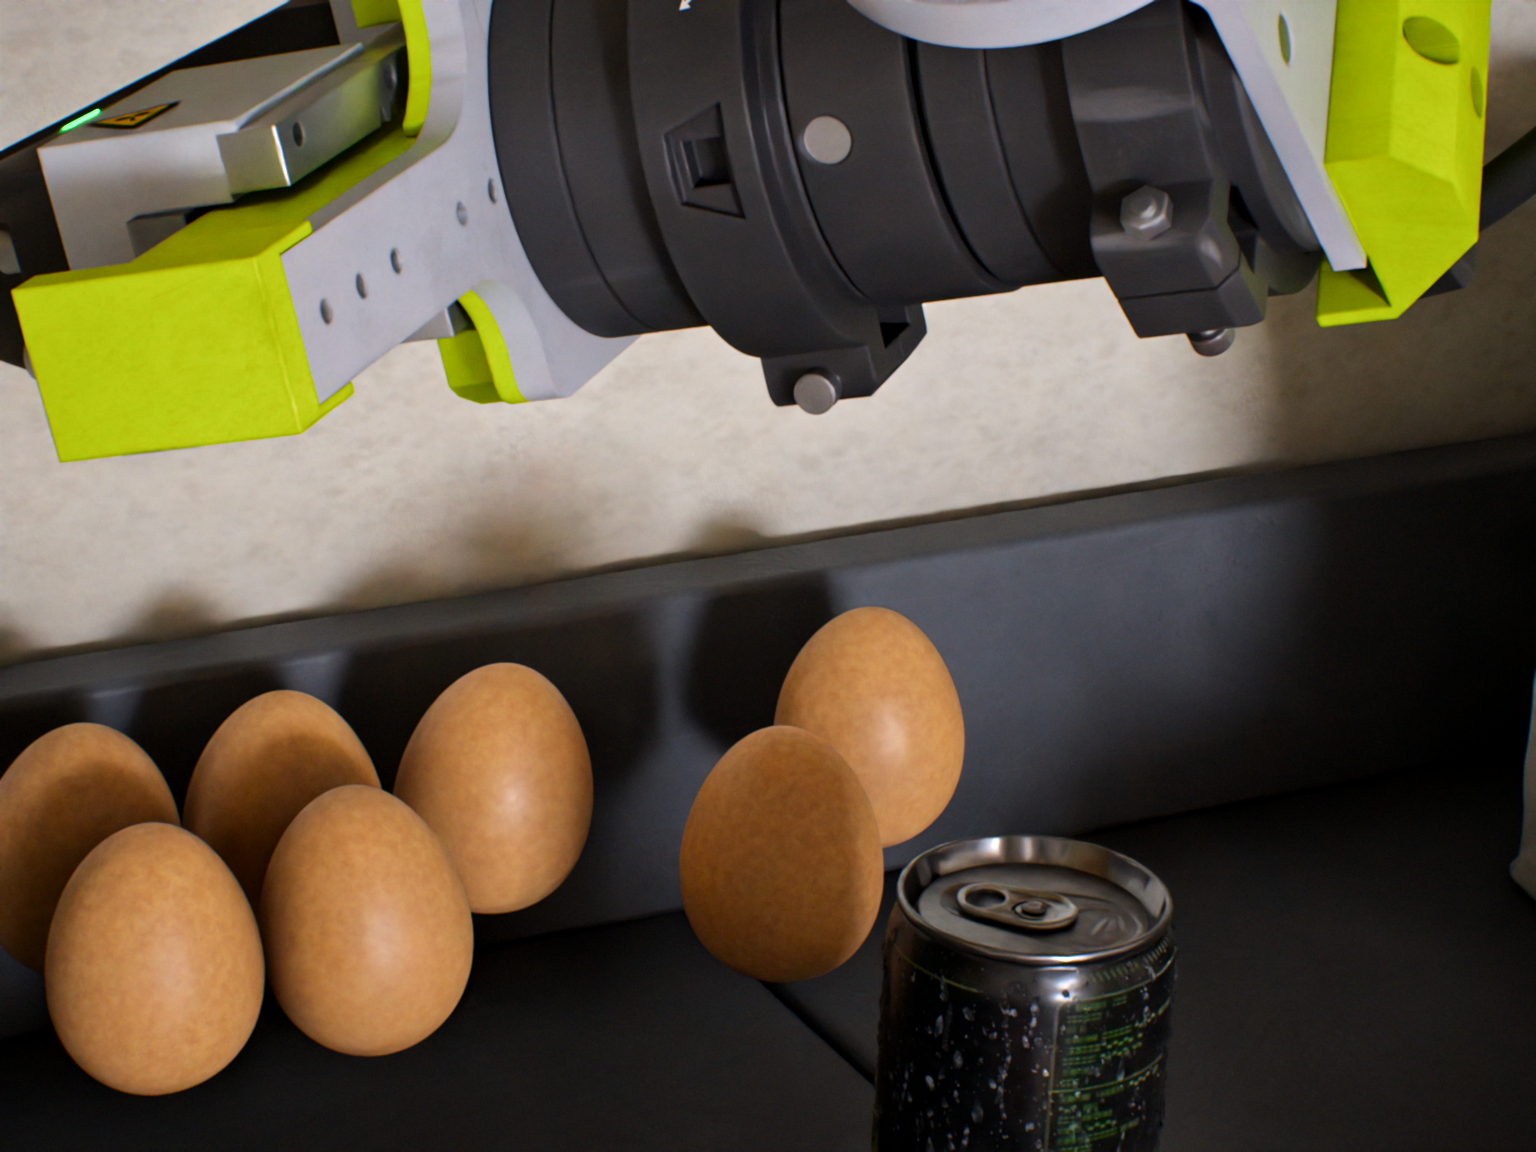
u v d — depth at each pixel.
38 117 0.967
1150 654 1.131
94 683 0.995
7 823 0.929
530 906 1.069
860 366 0.578
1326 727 1.168
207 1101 0.996
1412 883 1.127
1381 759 1.181
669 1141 0.989
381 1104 0.998
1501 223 1.169
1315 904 1.113
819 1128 0.998
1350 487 1.145
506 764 0.965
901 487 1.109
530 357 0.576
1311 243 0.552
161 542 1.018
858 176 0.551
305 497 1.031
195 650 1.014
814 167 0.552
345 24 0.625
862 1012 1.049
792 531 1.098
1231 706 1.150
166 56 0.976
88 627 1.017
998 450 1.119
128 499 1.010
